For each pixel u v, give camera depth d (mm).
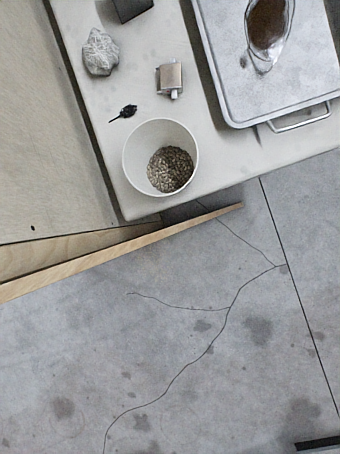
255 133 557
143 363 1415
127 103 595
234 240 1301
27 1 590
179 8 565
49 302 1478
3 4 479
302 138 544
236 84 554
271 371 1313
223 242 1309
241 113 556
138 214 609
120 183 609
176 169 575
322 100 495
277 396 1316
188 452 1407
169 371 1395
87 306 1444
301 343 1282
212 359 1355
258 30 539
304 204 1240
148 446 1441
